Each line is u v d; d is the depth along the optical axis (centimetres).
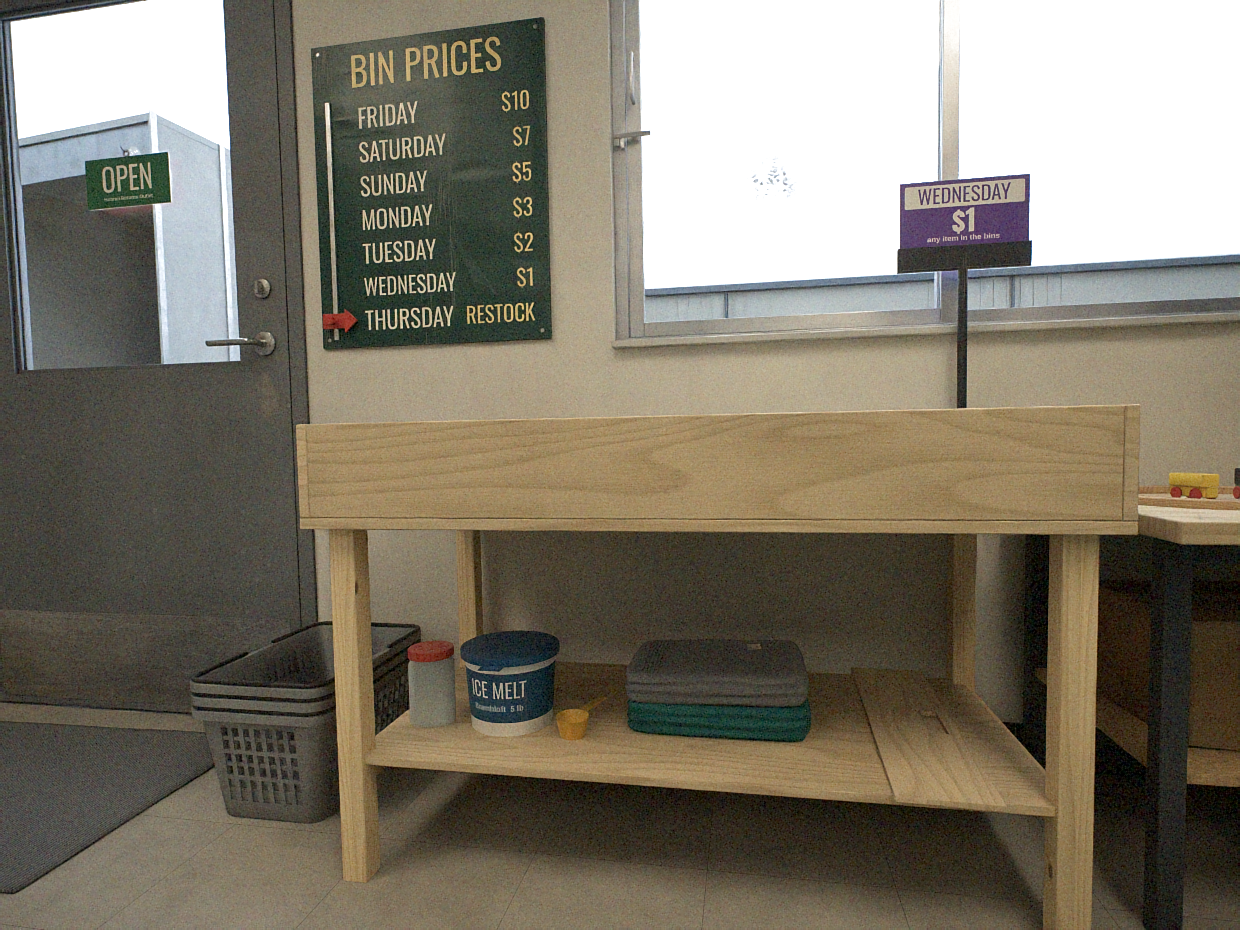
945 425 91.3
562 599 167.3
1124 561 144.2
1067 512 89.2
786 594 157.4
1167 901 97.9
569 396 164.1
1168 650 96.0
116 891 113.9
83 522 190.5
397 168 167.4
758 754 112.7
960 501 91.5
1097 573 91.7
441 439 104.5
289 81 171.5
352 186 169.8
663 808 136.4
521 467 102.4
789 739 116.3
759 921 104.1
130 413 185.6
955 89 149.0
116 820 134.2
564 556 166.6
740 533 158.5
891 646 153.8
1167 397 141.0
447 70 163.7
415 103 165.6
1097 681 127.2
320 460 108.5
